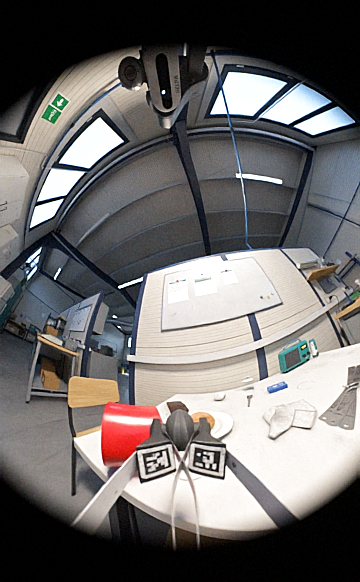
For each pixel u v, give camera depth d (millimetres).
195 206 2431
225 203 2221
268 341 542
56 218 1031
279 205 1592
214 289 1003
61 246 1900
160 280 1340
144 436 51
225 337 733
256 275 927
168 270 1409
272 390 194
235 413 167
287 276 770
